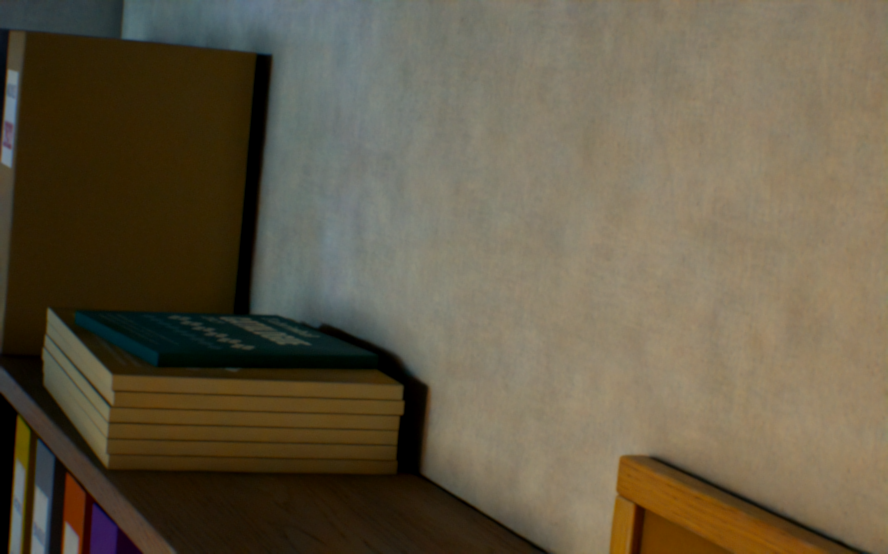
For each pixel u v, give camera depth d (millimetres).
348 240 1727
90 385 1519
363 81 1711
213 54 1930
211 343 1557
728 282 1132
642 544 1183
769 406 1086
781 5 1091
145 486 1404
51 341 1715
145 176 1922
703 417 1151
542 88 1375
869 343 1001
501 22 1444
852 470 1008
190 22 2249
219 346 1546
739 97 1129
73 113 1886
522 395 1381
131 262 1929
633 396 1231
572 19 1335
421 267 1567
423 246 1565
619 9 1272
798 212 1067
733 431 1120
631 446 1231
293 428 1493
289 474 1493
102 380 1470
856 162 1018
